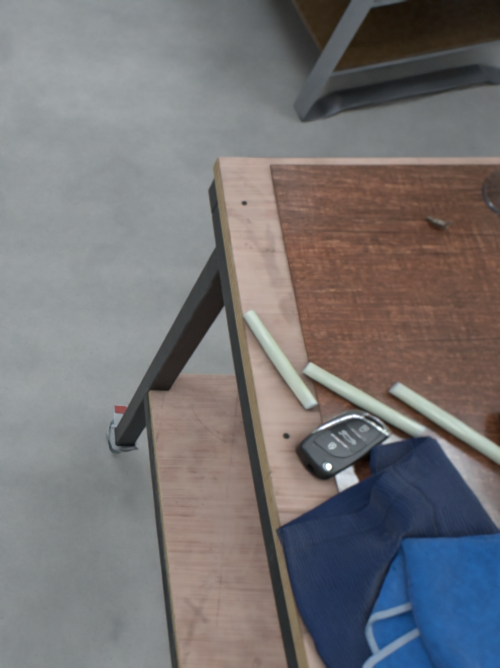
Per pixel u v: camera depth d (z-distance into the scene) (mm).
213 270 817
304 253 674
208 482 1036
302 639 525
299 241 680
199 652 934
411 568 526
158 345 1549
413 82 1884
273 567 579
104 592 1312
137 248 1662
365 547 536
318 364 622
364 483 560
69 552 1340
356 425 583
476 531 548
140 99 1869
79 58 1924
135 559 1341
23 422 1453
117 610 1299
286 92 1898
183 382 1107
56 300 1588
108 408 1476
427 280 666
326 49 1716
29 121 1820
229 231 686
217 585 973
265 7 2034
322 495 573
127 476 1412
